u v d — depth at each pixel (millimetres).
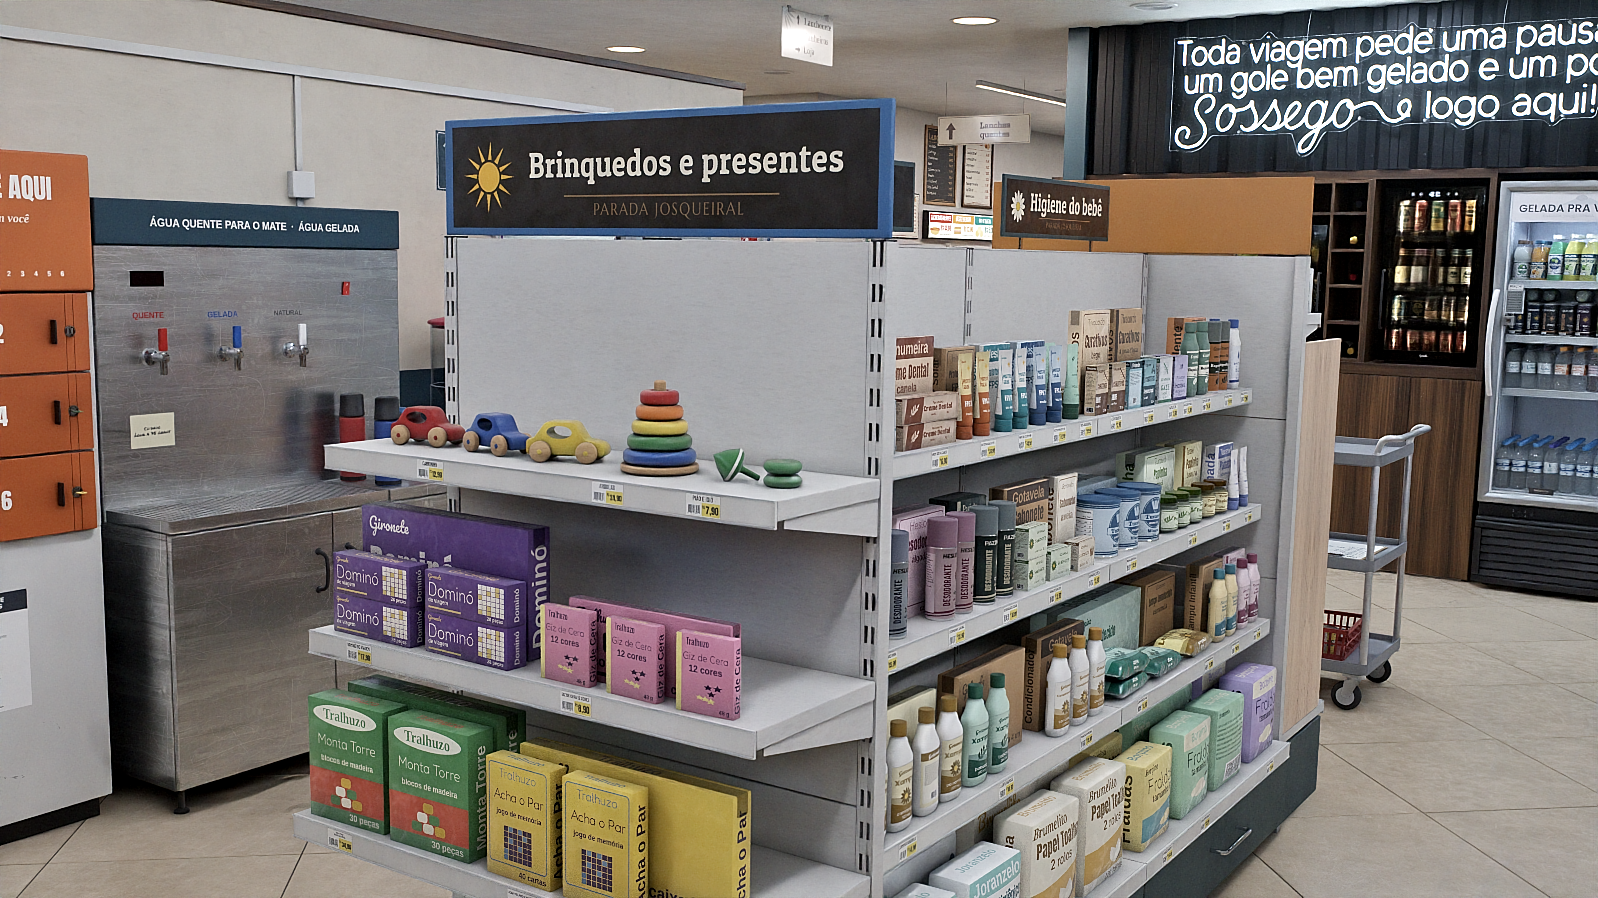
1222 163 7844
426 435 2490
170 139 4323
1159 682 3367
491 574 2343
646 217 2408
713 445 2374
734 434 2349
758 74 10494
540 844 2205
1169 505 3525
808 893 2217
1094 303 3831
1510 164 7056
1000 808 2912
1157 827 3274
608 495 2149
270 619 4177
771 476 2102
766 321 2294
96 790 3998
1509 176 7351
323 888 3606
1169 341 3820
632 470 2196
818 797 2330
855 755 2281
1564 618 6623
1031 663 2987
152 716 4024
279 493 4420
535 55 5483
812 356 2254
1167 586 3698
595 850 2148
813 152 2222
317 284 4561
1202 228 4023
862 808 2281
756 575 2352
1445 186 7773
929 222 13006
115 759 4143
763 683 2222
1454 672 5707
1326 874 3790
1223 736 3605
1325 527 4230
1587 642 6203
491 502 2660
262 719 4184
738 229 2311
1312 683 4258
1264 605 4034
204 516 4021
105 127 4160
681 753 2472
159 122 4291
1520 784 4476
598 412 2500
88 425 3875
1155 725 3457
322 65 4728
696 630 2102
